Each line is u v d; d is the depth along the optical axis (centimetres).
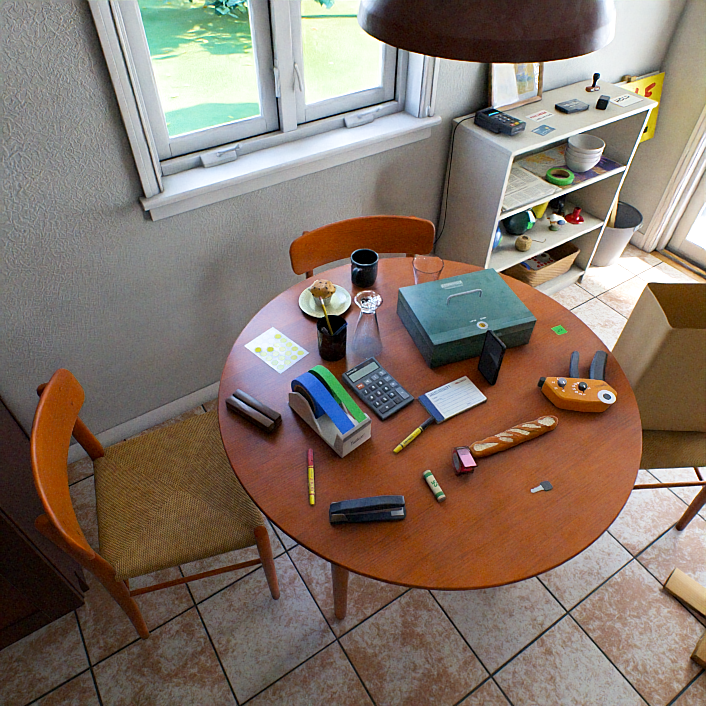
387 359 147.0
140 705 155.6
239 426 131.5
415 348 149.9
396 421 132.7
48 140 139.5
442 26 68.9
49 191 147.2
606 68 242.3
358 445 127.1
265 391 139.1
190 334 205.4
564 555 109.7
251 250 196.7
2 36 121.8
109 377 197.0
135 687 158.7
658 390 155.5
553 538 112.1
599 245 288.0
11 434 170.2
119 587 140.9
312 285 158.4
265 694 157.5
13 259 153.0
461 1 67.6
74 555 123.9
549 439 129.1
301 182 190.4
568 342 151.7
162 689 158.3
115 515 148.3
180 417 226.5
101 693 157.6
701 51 246.7
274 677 160.5
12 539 130.8
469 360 146.9
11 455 158.5
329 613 173.0
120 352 192.8
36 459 121.5
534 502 117.8
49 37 126.6
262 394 138.5
